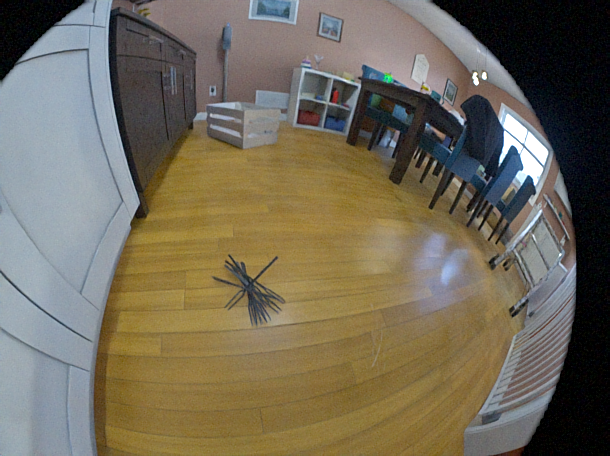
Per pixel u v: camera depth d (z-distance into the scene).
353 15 0.563
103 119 0.269
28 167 0.112
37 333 0.149
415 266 0.650
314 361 0.432
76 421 0.167
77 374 0.220
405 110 1.250
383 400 0.366
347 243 0.679
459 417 0.279
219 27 0.836
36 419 0.084
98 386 0.328
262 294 0.490
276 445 0.312
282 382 0.400
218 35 0.926
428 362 0.418
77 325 0.255
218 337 0.452
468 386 0.339
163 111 0.637
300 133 1.557
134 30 0.157
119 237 0.445
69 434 0.134
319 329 0.482
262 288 0.542
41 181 0.152
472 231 1.023
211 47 1.046
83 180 0.270
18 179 0.099
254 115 0.978
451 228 0.929
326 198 0.848
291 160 1.083
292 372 0.415
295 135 1.485
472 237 0.951
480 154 0.443
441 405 0.326
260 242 0.643
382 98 1.188
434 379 0.382
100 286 0.351
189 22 0.700
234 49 1.108
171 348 0.423
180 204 0.742
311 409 0.363
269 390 0.388
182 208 0.727
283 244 0.646
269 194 0.819
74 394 0.193
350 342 0.463
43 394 0.123
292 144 1.296
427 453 0.239
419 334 0.476
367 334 0.477
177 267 0.561
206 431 0.320
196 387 0.377
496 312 0.531
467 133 0.474
